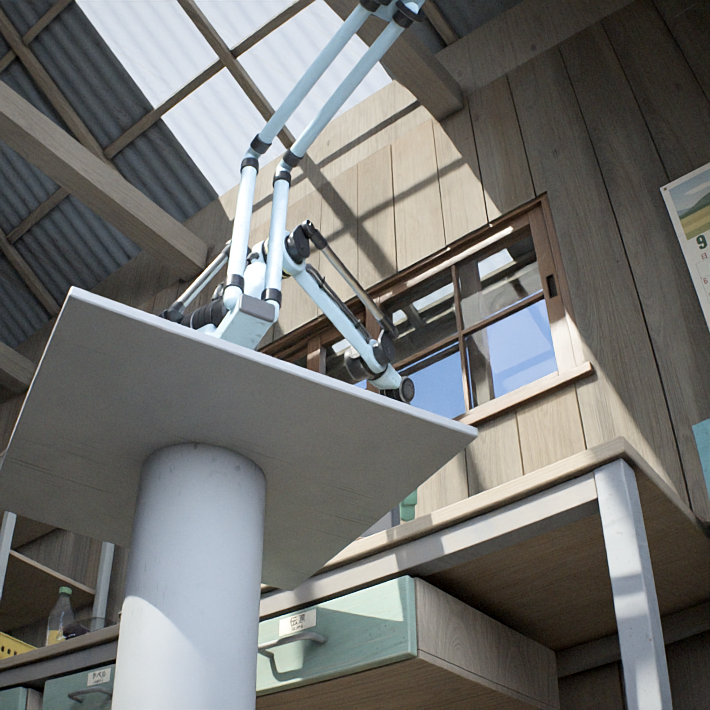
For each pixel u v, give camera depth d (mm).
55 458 982
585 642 1509
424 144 2780
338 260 1410
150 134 3570
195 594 842
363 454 970
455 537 1142
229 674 810
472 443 2016
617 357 1870
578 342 1977
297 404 900
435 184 2629
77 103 3584
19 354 3849
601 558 1246
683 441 1656
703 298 1784
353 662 1132
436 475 2039
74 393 887
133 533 924
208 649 811
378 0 941
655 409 1739
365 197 2826
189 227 3603
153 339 823
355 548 1229
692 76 2143
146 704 767
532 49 2690
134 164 3659
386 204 2728
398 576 1185
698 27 2221
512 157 2456
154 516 905
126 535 1120
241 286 937
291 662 1201
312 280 1382
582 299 2020
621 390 1819
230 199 3488
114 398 893
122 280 3781
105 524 1099
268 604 1298
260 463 984
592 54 2463
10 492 1044
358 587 1211
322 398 893
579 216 2164
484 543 1114
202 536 884
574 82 2442
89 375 864
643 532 996
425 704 1252
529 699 1274
